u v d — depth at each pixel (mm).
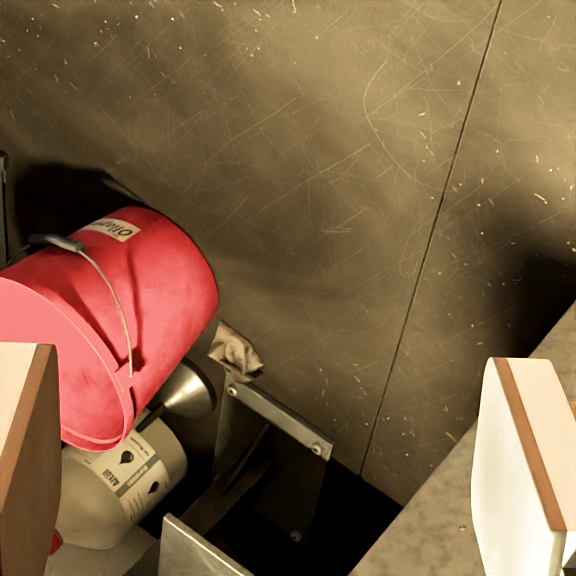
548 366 150
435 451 1824
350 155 1577
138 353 1753
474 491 160
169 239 1843
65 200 2001
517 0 1307
